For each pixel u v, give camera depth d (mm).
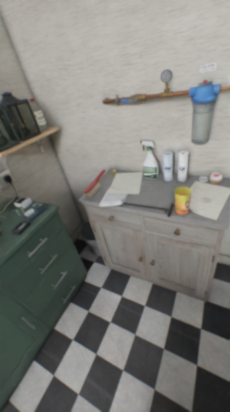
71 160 1642
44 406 1059
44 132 1327
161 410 977
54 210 1170
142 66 981
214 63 851
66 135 1494
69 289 1437
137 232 1170
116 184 1291
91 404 1036
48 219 1151
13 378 1076
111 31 948
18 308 1042
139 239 1205
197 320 1278
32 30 1116
